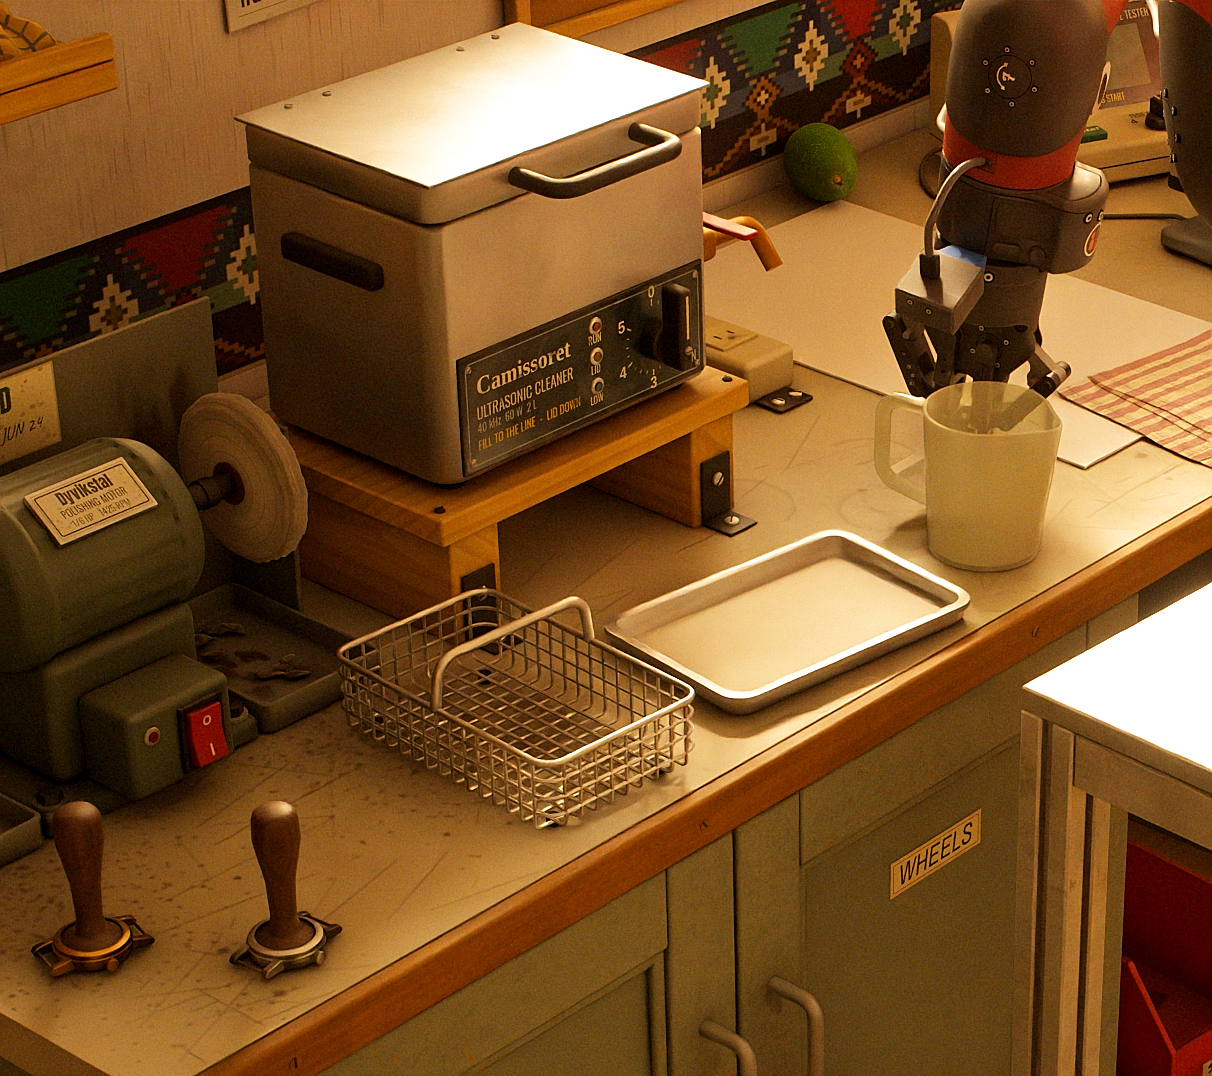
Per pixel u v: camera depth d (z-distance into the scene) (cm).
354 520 216.8
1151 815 204.0
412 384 209.4
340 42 240.6
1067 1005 215.6
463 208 204.4
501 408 212.4
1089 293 265.4
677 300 217.9
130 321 234.0
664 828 199.1
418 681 211.7
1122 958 298.2
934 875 226.5
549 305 213.0
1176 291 267.0
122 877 192.0
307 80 239.4
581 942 197.6
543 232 210.5
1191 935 312.9
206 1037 179.5
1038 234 222.2
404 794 200.5
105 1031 179.7
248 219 239.3
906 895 224.7
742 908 208.8
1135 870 314.9
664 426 223.5
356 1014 183.3
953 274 220.7
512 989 194.0
